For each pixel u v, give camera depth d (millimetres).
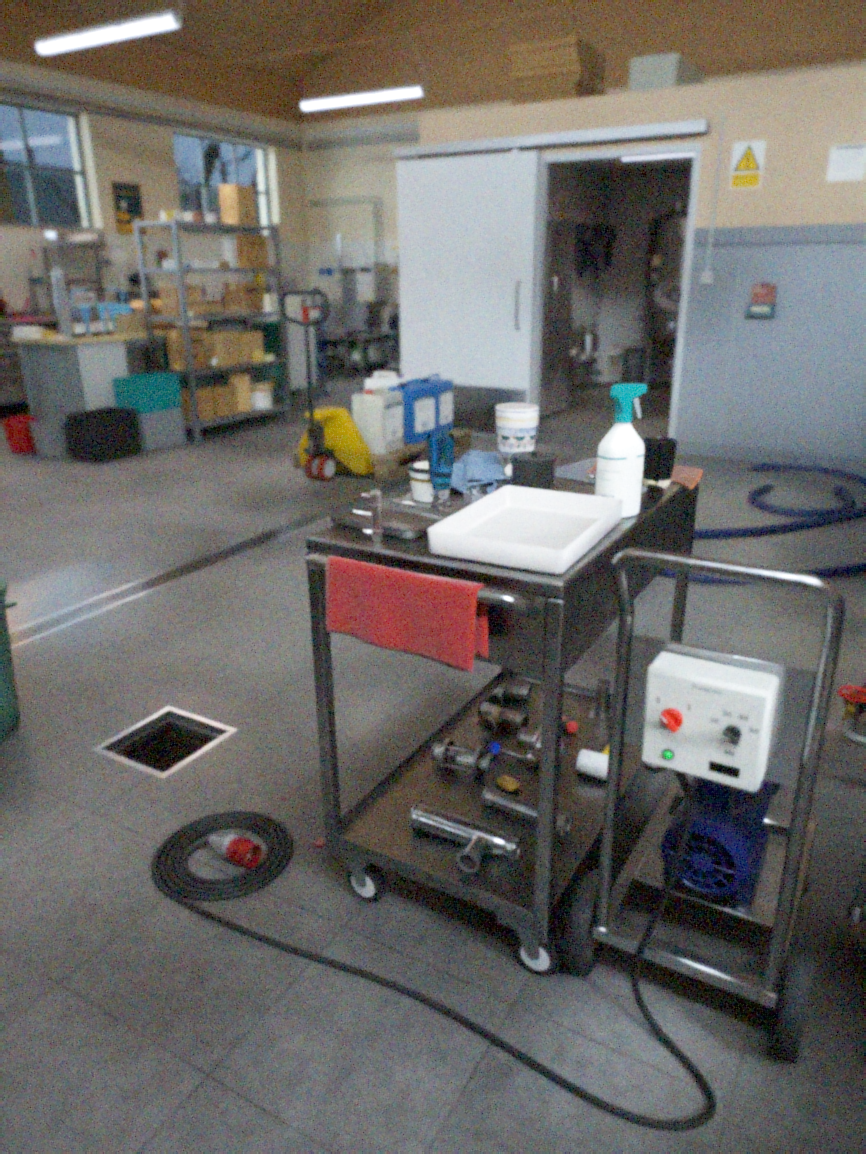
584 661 2943
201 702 2684
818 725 1217
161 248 9837
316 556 1458
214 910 1810
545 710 1390
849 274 5300
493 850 1709
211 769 2323
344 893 1856
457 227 6428
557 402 7812
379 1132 1341
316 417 5318
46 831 2070
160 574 3833
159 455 6305
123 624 3284
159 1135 1339
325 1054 1475
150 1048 1489
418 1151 1312
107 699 2708
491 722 2211
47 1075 1441
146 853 1989
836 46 8278
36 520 4674
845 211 5207
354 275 11822
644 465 1827
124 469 5866
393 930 1751
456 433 6285
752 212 5468
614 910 1582
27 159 8398
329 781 1718
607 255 9740
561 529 1558
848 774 2276
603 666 2905
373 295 11303
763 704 1184
